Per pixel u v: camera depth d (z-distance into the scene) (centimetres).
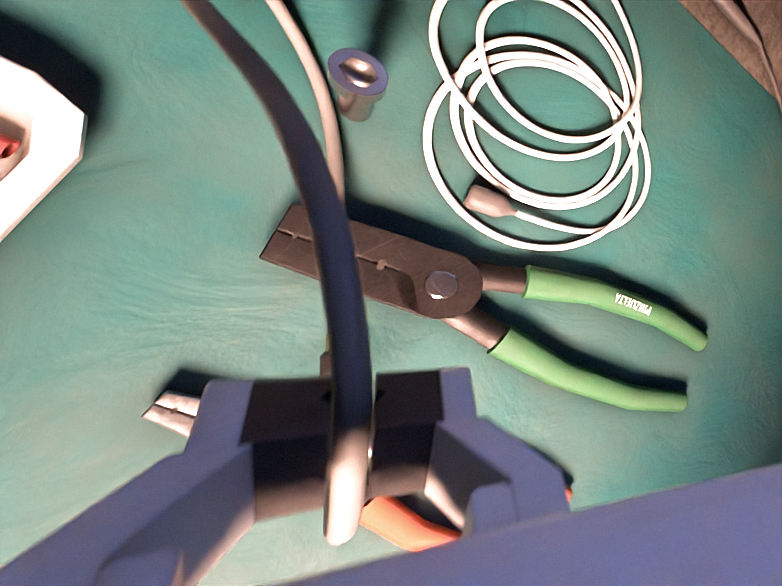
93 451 22.2
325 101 25.9
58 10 22.0
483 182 30.0
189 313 23.6
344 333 9.5
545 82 32.2
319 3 26.3
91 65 22.4
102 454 22.3
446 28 29.3
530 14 31.9
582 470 33.0
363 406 9.9
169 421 22.5
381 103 27.5
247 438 8.6
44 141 20.4
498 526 8.5
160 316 23.1
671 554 8.2
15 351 21.2
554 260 32.2
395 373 10.5
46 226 21.6
